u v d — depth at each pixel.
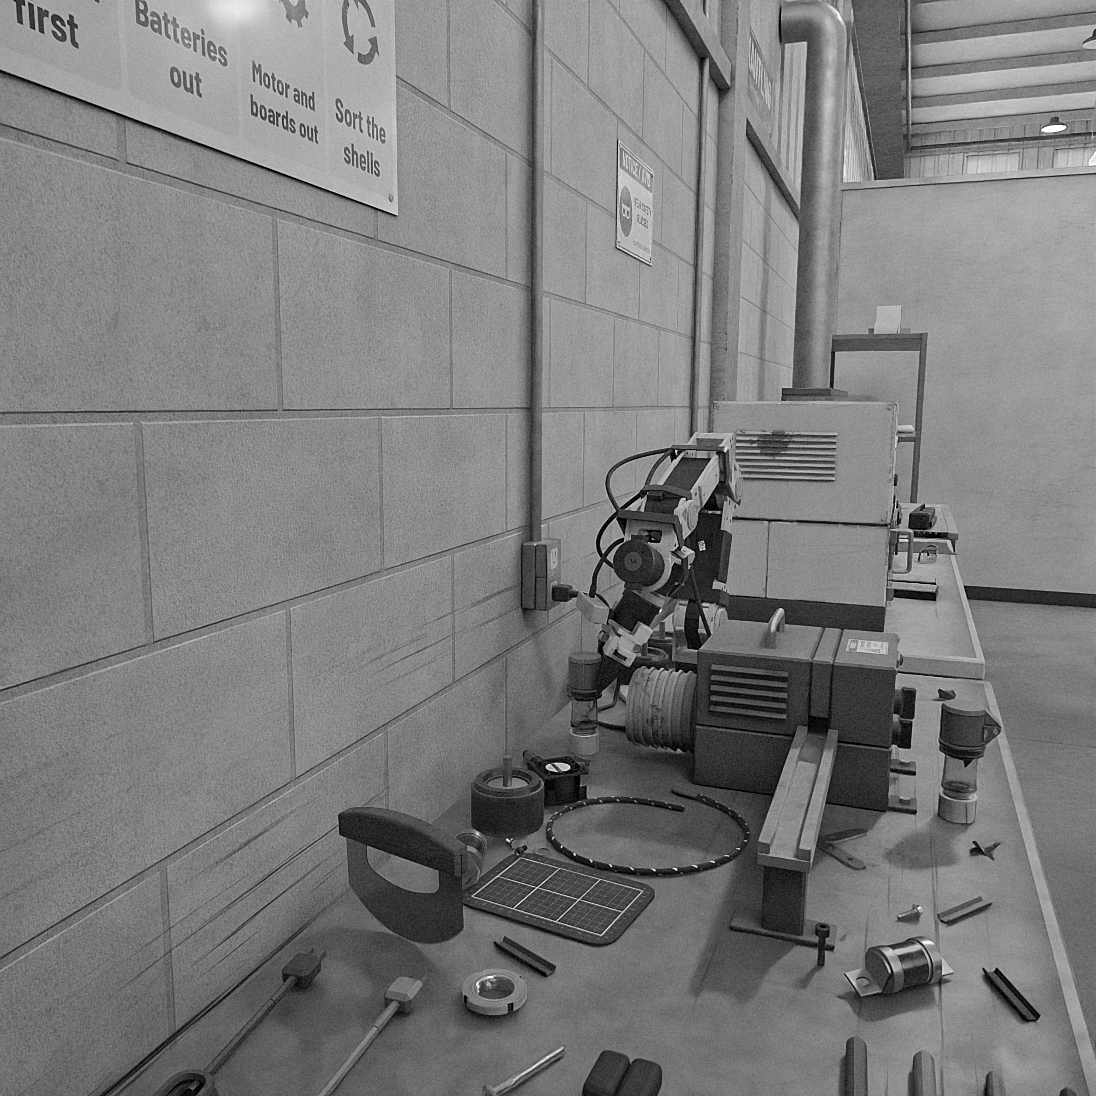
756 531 2.217
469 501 1.445
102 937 0.812
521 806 1.155
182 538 0.874
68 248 0.738
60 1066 0.778
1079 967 2.467
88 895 0.795
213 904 0.944
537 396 1.629
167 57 0.818
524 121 1.556
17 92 0.689
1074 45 17.694
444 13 1.281
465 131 1.360
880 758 1.227
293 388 1.017
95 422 0.773
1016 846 1.143
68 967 0.779
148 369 0.823
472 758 1.511
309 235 1.028
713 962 0.902
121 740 0.819
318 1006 0.833
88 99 0.744
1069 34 17.272
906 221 6.928
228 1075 0.747
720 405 2.206
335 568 1.113
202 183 0.871
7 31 0.676
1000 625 6.287
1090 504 6.768
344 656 1.142
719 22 2.924
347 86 1.073
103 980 0.815
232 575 0.942
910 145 21.800
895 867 1.089
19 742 0.723
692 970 0.889
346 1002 0.839
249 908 0.999
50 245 0.723
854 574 2.154
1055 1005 0.841
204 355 0.887
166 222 0.832
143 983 0.860
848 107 7.109
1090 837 3.210
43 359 0.723
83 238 0.751
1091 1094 0.732
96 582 0.783
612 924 0.960
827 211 4.068
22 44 0.687
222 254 0.902
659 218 2.390
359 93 1.096
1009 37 17.463
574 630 1.951
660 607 1.420
